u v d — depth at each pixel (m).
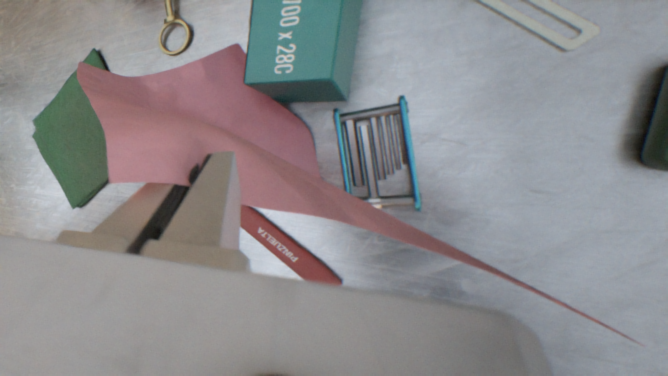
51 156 0.464
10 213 0.554
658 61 0.158
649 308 0.164
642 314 0.166
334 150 0.254
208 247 0.052
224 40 0.304
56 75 0.459
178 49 0.331
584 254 0.178
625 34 0.164
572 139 0.178
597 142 0.173
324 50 0.176
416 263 0.226
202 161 0.089
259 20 0.197
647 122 0.161
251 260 0.300
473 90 0.203
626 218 0.168
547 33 0.180
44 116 0.468
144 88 0.343
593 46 0.171
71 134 0.435
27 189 0.519
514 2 0.189
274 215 0.285
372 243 0.242
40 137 0.480
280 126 0.275
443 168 0.214
